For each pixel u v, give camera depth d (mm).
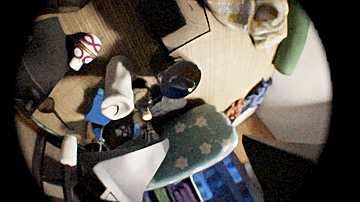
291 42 229
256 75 448
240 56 291
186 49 211
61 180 264
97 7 88
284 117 642
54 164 549
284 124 652
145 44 172
